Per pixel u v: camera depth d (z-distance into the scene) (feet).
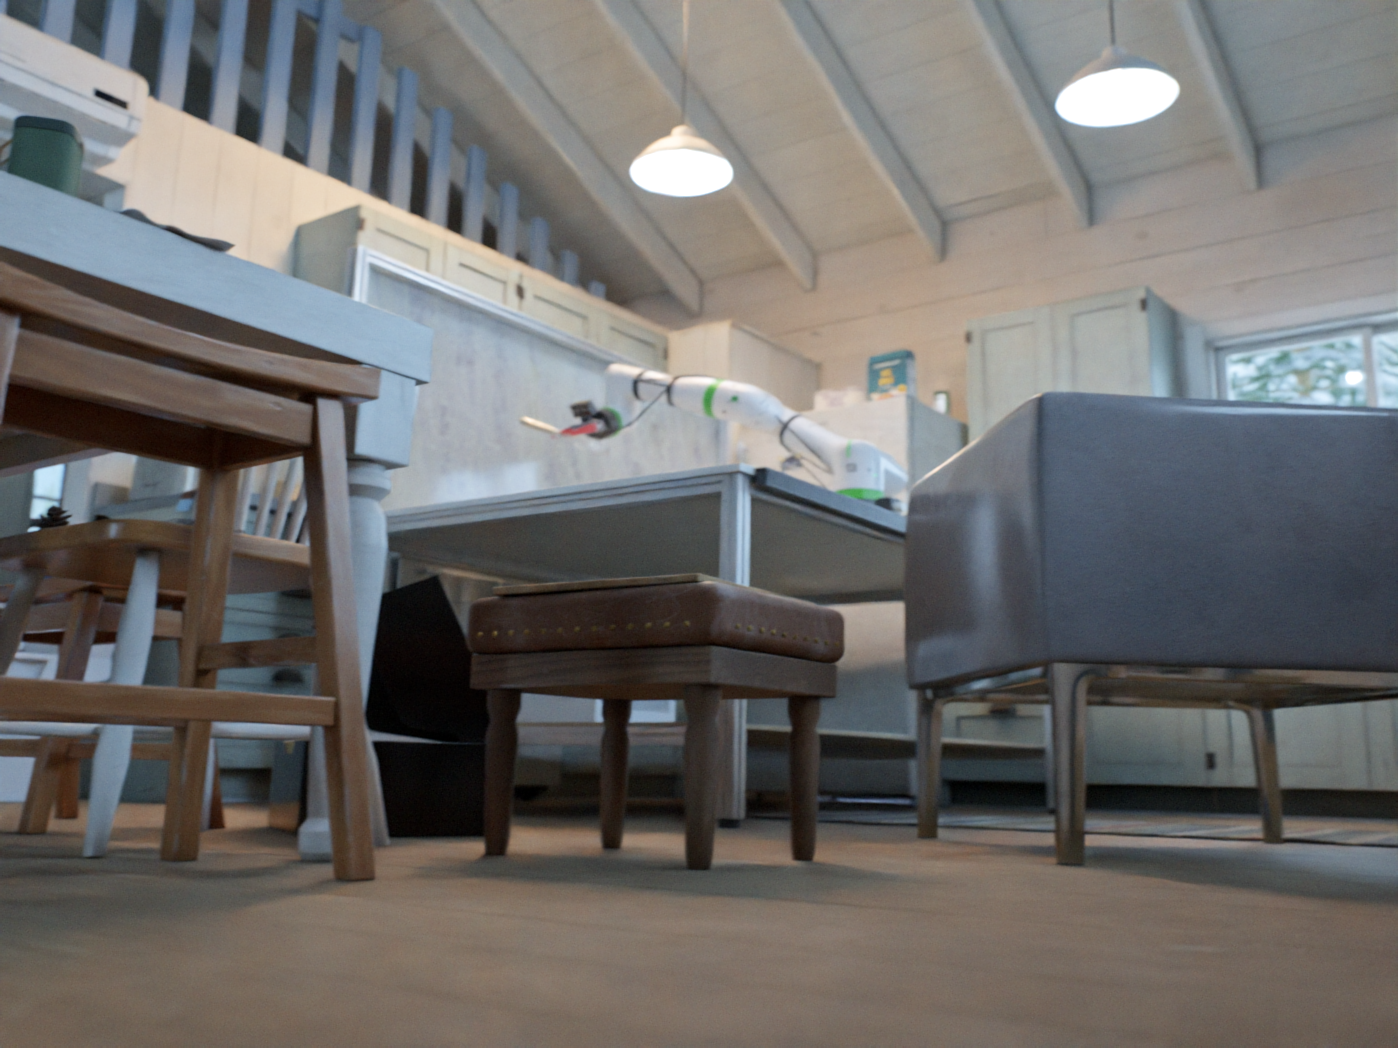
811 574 13.736
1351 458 6.114
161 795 10.953
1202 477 6.014
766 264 20.787
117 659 5.263
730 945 2.847
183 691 3.906
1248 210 16.423
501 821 5.537
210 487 4.909
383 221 14.584
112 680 5.228
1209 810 13.638
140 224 4.598
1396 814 12.629
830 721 15.663
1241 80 15.815
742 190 18.842
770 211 19.396
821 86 17.578
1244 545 5.955
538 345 14.092
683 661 5.082
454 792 6.887
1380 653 5.918
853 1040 1.866
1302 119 16.034
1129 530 5.919
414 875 4.460
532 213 21.268
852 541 11.722
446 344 12.969
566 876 4.535
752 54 17.450
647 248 20.474
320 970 2.390
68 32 14.337
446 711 6.982
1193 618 5.857
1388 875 5.451
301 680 11.885
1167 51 15.758
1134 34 15.685
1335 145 15.963
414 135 19.733
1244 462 6.053
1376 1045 1.906
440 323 12.934
